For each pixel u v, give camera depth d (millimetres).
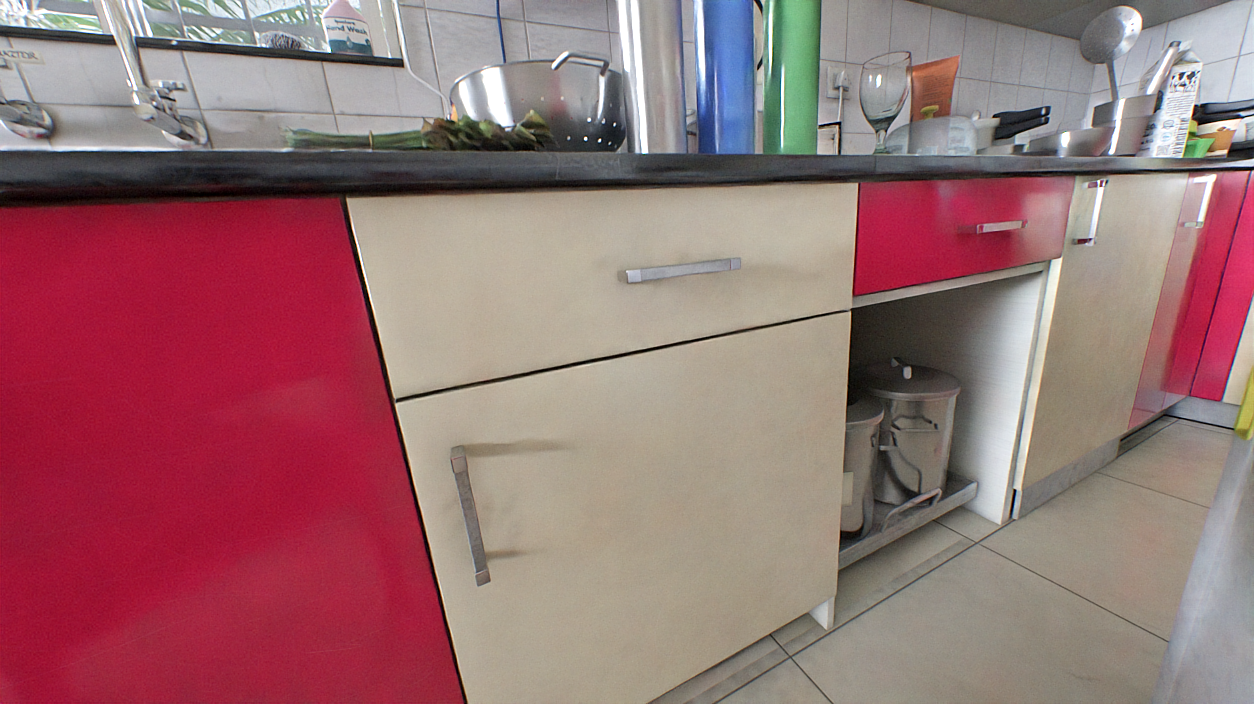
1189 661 495
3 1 645
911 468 1004
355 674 433
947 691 701
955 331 1073
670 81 477
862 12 1293
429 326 397
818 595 753
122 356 313
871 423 852
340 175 331
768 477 636
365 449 395
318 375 368
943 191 675
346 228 356
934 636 795
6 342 288
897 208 638
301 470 377
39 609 322
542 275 433
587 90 490
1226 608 444
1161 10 1586
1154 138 1044
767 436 618
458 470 403
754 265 545
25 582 316
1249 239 1277
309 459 378
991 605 848
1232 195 1233
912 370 1067
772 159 500
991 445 1046
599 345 475
